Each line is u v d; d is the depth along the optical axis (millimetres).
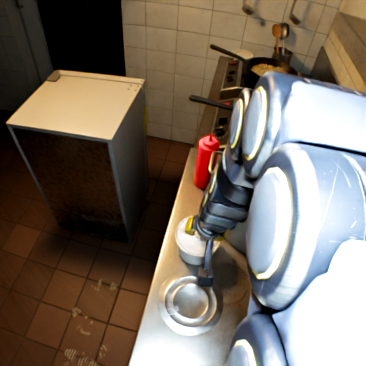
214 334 553
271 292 69
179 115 2057
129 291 1456
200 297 604
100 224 1521
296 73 1269
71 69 2940
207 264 424
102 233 1631
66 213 1480
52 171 1198
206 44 1594
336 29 439
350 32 379
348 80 1060
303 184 63
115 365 1205
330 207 59
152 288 610
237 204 267
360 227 58
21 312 1309
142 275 1524
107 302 1404
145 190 1803
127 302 1416
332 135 75
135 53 1731
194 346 535
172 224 724
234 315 583
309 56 1504
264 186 81
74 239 1625
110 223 1467
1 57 1925
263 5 1349
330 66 1260
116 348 1258
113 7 4515
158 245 1655
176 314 575
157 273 634
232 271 652
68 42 3427
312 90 95
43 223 1673
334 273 55
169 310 579
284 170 74
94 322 1329
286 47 1497
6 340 1208
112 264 1548
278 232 68
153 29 1583
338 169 65
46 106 1084
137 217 1698
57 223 1684
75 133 986
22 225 1648
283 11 1348
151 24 1560
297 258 60
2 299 1337
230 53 1290
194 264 651
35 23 1797
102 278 1488
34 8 1708
